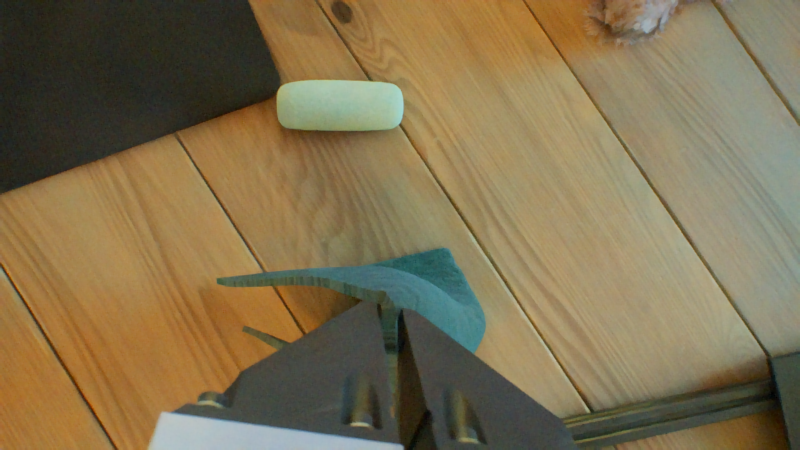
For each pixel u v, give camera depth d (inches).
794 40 19.78
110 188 16.34
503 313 17.26
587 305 17.62
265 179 16.91
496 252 17.48
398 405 5.90
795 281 18.58
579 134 18.33
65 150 16.16
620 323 17.67
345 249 16.93
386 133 17.55
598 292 17.71
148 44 16.85
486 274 17.35
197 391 15.91
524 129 18.12
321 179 17.12
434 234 17.32
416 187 17.44
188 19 17.09
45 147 16.11
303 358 5.06
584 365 17.35
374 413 4.66
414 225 17.28
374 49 17.86
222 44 17.12
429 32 18.16
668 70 19.03
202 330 16.13
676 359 17.74
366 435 4.23
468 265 17.32
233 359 16.13
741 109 19.17
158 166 16.58
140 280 16.11
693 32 19.34
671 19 19.30
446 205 17.48
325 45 17.68
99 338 15.77
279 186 16.93
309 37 17.65
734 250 18.46
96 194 16.27
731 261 18.40
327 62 17.62
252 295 16.43
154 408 15.71
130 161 16.50
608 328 17.60
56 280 15.84
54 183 16.17
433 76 17.98
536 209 17.82
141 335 15.92
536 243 17.68
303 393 4.55
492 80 18.21
